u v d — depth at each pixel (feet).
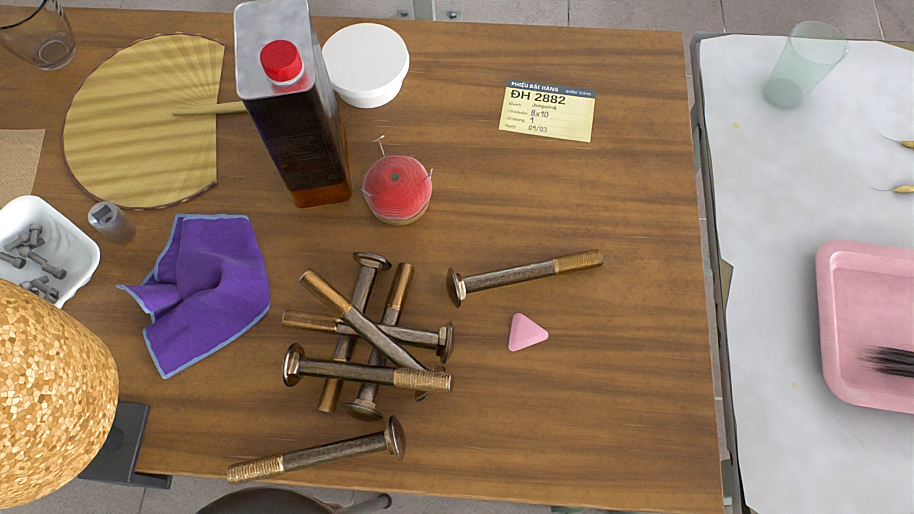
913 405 1.913
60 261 2.220
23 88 2.549
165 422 2.004
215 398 2.031
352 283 2.180
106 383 1.449
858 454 1.922
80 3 5.999
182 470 1.944
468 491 1.904
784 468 1.911
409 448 1.957
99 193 2.333
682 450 1.938
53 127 2.468
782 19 5.743
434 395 2.021
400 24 2.640
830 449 1.930
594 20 5.781
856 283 2.129
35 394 1.206
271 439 1.976
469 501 4.164
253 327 2.124
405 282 2.115
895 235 2.211
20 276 2.200
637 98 2.466
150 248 2.250
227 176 2.362
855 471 1.903
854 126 2.395
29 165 2.400
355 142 2.411
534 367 2.051
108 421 1.460
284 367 1.927
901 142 2.346
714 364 4.494
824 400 1.989
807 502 1.871
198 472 1.941
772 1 5.831
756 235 2.222
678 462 1.924
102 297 2.178
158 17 2.685
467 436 1.968
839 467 1.908
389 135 2.420
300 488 4.217
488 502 4.159
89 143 2.423
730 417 1.993
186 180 2.349
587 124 2.419
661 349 2.066
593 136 2.400
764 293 2.135
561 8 5.845
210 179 2.347
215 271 2.092
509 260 2.203
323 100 1.878
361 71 2.365
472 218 2.271
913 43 2.551
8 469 1.209
